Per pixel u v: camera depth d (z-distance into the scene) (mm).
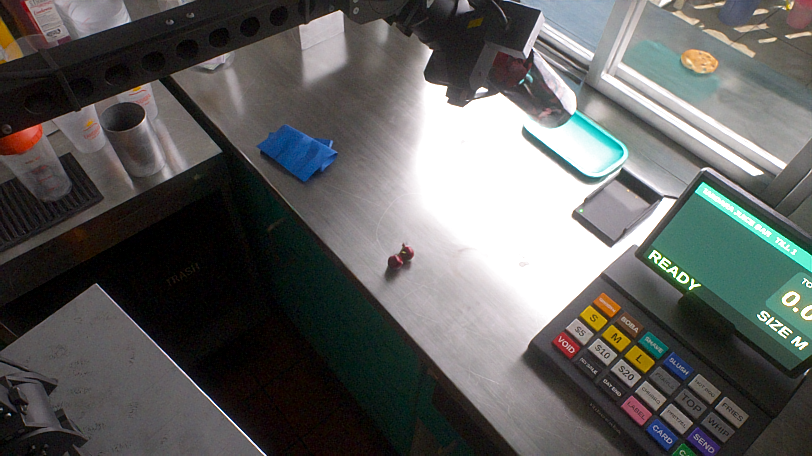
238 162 1246
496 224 1032
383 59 1297
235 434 771
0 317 1110
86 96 405
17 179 1065
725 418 782
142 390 801
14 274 997
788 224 730
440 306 929
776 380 801
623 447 808
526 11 518
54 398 791
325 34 1320
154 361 827
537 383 858
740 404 788
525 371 869
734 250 781
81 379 808
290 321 1902
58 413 634
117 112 1042
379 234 1009
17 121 384
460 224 1029
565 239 1018
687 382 810
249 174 1226
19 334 1162
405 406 1228
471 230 1022
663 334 844
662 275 869
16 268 992
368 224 1021
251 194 1310
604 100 1243
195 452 756
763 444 819
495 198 1068
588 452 802
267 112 1181
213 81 1231
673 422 785
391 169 1101
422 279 958
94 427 770
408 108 1205
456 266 976
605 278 893
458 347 888
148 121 1028
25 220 1011
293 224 1160
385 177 1088
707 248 806
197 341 1691
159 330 1707
